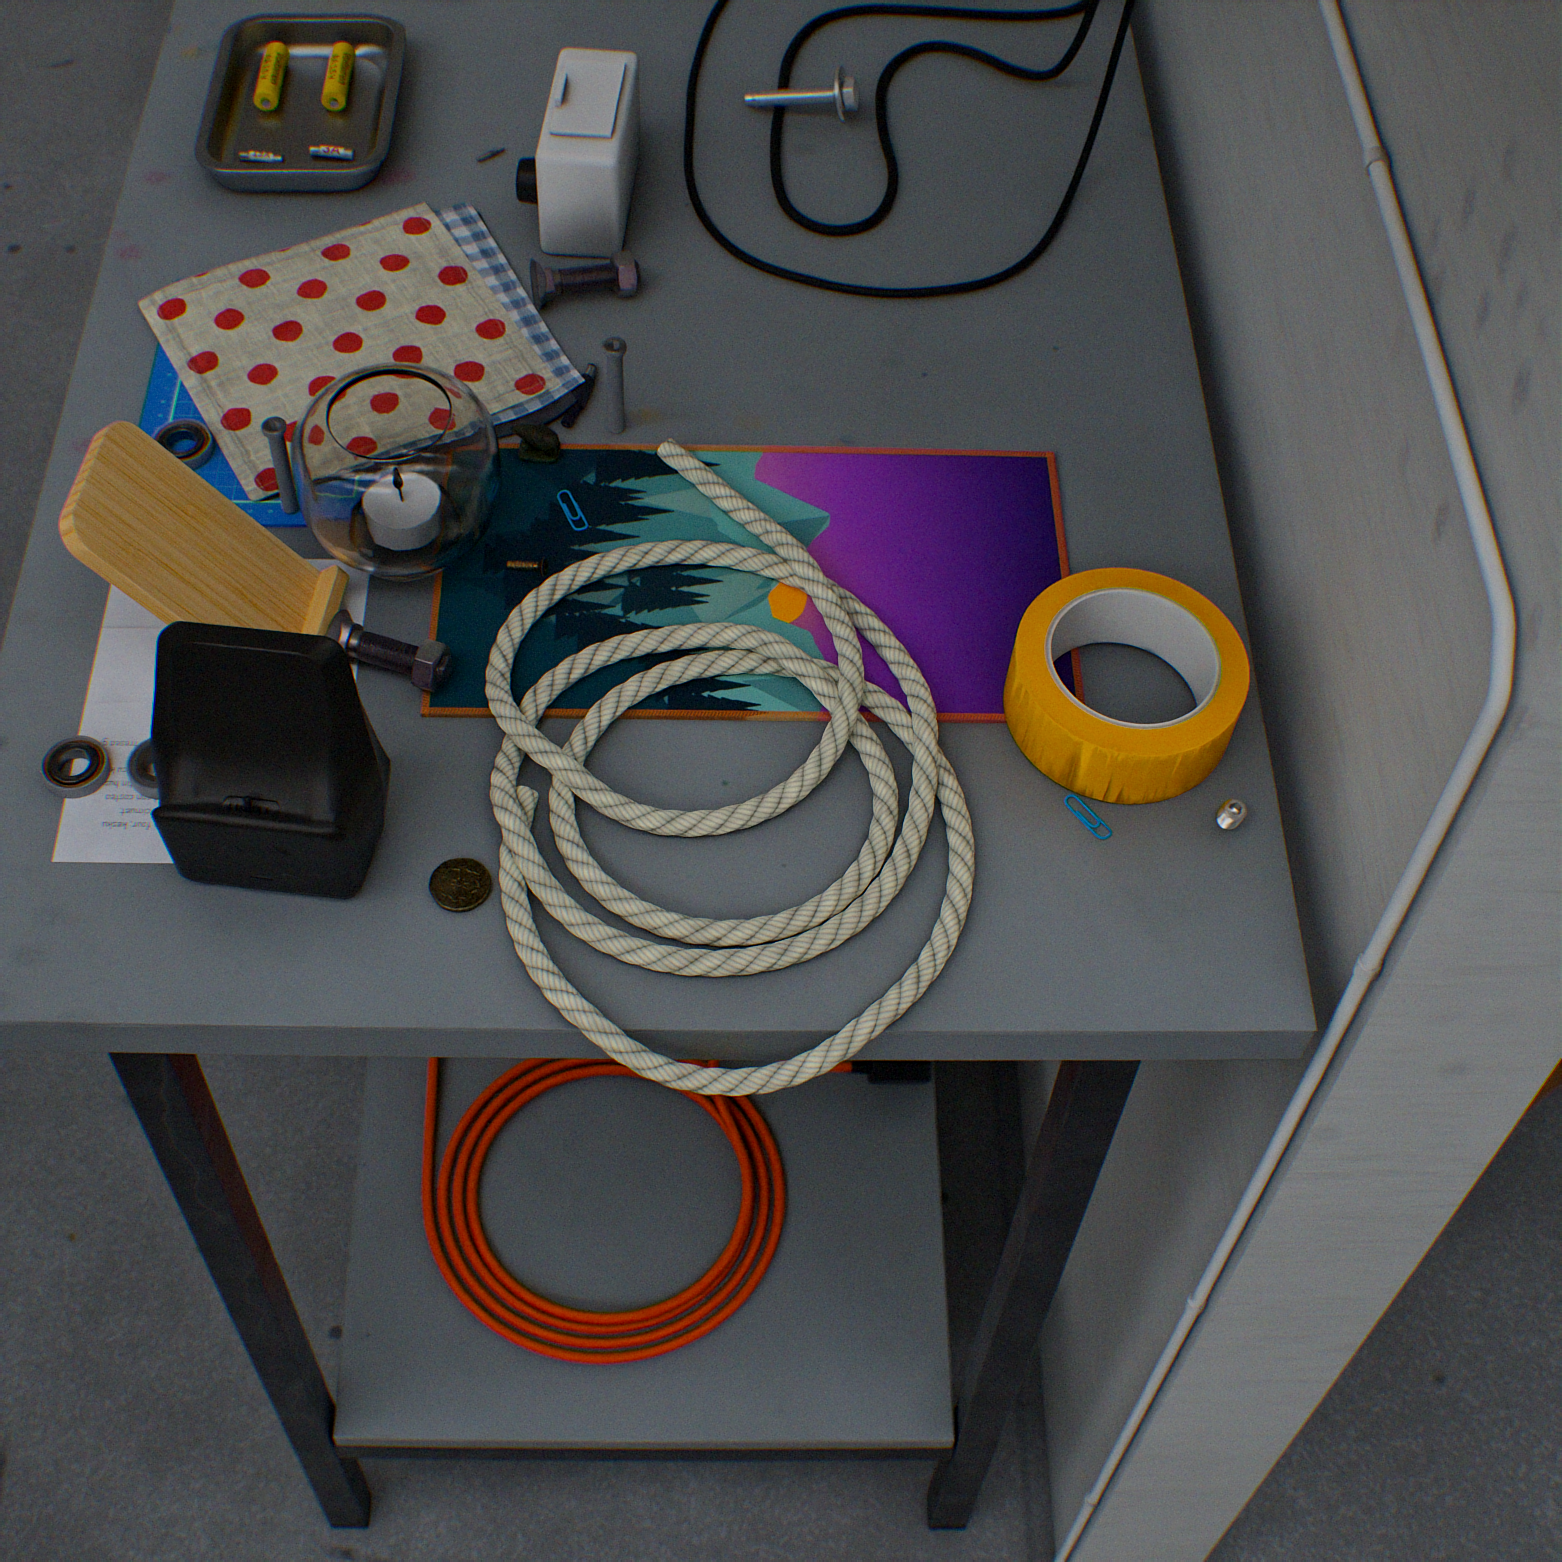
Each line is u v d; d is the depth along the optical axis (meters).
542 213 1.163
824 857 0.967
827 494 1.090
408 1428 1.492
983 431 1.124
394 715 1.002
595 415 1.119
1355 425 0.943
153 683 1.007
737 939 0.930
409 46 1.296
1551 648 0.721
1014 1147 1.883
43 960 0.918
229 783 0.900
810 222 1.205
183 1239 1.798
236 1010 0.909
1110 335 1.171
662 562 1.052
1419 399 0.857
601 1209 1.596
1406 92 0.868
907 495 1.092
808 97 1.255
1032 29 1.331
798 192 1.229
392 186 1.219
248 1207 1.218
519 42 1.302
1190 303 1.266
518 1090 1.644
